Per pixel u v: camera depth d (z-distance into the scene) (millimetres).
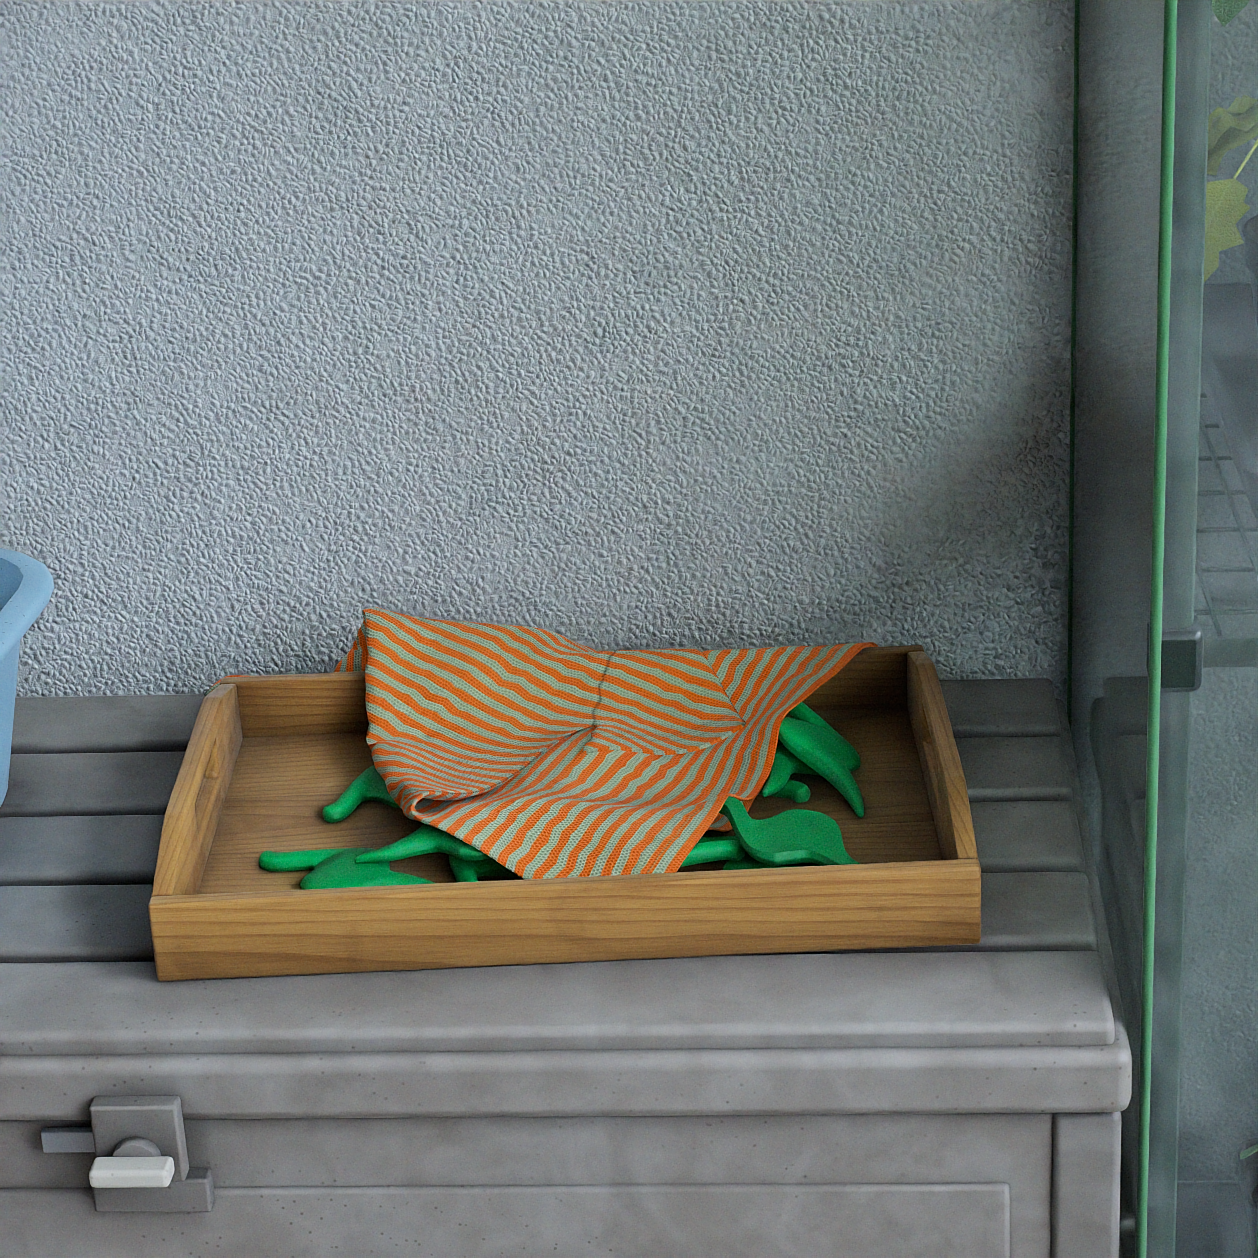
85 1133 1413
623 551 1808
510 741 1636
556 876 1489
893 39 1672
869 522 1790
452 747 1634
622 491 1792
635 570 1812
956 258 1721
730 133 1700
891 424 1764
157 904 1427
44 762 1700
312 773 1646
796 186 1710
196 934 1433
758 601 1815
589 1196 1419
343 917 1430
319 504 1809
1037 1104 1371
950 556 1795
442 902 1427
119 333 1773
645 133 1703
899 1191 1406
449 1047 1389
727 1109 1384
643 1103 1385
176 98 1713
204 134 1720
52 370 1785
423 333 1760
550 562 1814
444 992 1420
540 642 1692
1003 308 1731
